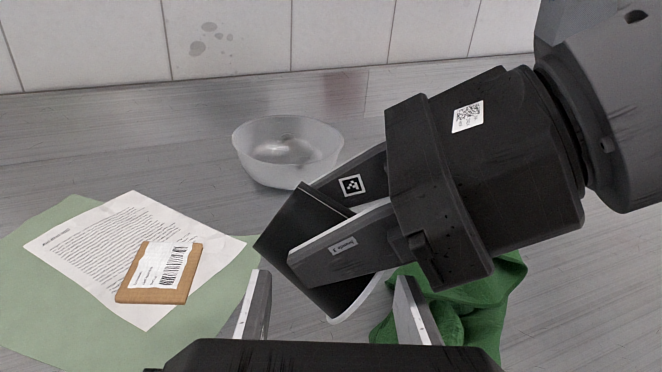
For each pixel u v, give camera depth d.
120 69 0.632
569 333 0.433
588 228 0.587
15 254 0.472
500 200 0.161
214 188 0.607
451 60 0.878
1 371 0.359
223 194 0.597
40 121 0.608
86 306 0.419
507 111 0.171
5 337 0.385
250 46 0.695
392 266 0.192
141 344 0.388
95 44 0.602
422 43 0.834
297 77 0.741
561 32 0.155
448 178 0.155
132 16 0.602
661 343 0.430
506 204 0.161
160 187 0.600
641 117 0.141
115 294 0.434
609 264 0.527
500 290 0.422
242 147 0.631
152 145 0.697
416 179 0.162
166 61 0.653
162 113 0.675
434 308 0.405
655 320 0.455
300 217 0.210
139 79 0.651
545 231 0.167
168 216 0.546
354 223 0.185
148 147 0.693
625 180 0.154
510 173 0.154
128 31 0.610
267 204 0.584
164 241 0.506
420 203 0.157
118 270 0.461
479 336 0.393
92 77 0.622
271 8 0.677
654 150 0.144
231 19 0.661
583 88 0.156
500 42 0.918
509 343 0.417
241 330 0.152
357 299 0.205
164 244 0.495
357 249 0.189
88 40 0.595
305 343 0.133
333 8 0.720
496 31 0.897
